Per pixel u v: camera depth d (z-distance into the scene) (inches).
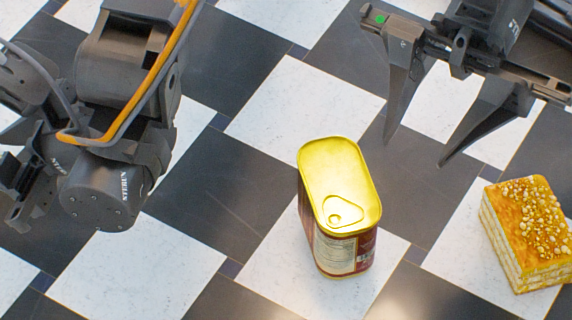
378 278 44.85
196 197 46.94
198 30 51.90
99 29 38.20
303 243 45.73
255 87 50.09
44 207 42.54
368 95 49.84
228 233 45.99
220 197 46.94
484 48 37.13
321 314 43.99
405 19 37.46
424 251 45.52
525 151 48.19
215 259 45.33
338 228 42.34
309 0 52.90
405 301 44.29
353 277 44.88
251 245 45.68
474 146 48.34
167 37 38.02
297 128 48.86
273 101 49.66
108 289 44.59
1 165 41.98
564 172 47.60
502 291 44.53
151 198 46.91
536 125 48.94
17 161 42.56
